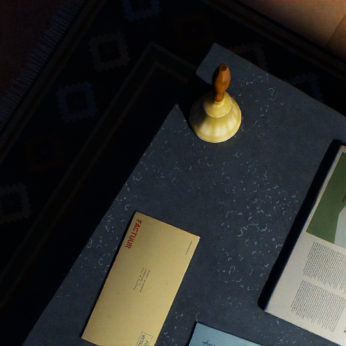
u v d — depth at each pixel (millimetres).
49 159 1738
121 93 1742
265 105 930
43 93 1752
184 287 917
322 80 1717
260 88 932
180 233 921
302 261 904
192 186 927
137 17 1754
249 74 934
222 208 923
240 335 909
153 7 1754
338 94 1712
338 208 906
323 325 896
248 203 921
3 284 1720
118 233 927
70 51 1757
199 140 931
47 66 1757
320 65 1720
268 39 1732
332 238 904
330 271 901
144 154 934
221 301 913
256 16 1738
